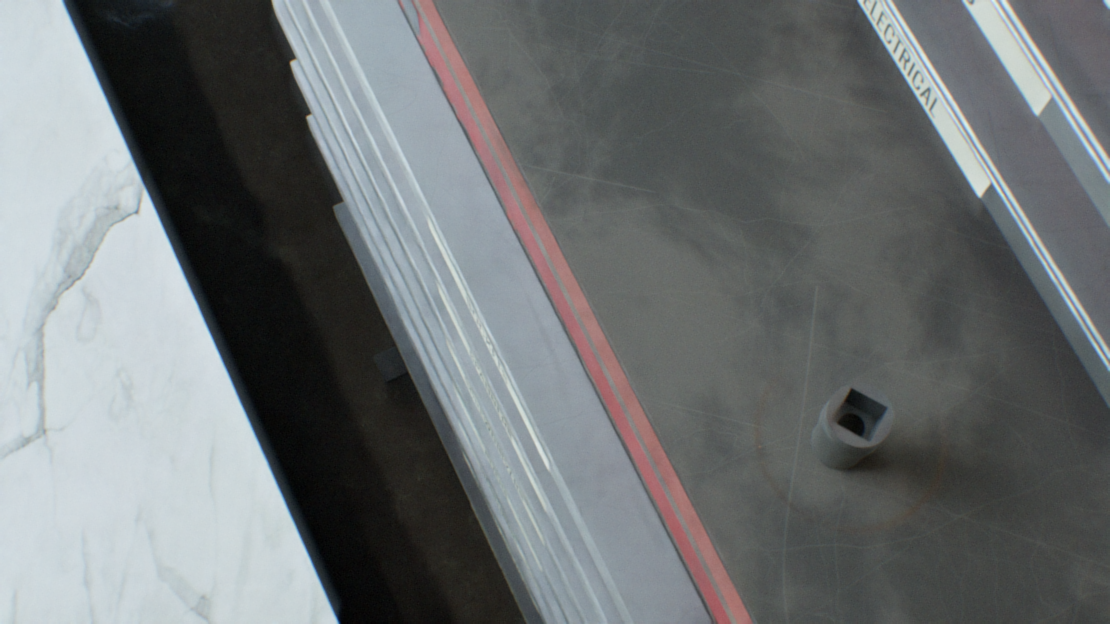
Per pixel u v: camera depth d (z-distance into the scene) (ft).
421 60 2.030
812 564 1.708
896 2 1.672
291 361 5.086
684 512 1.738
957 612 1.695
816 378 1.779
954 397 1.775
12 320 2.702
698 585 1.813
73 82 2.855
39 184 2.787
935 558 1.713
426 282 2.459
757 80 1.902
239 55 5.449
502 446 2.375
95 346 2.690
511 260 1.941
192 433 2.643
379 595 4.843
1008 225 1.630
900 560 1.712
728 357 1.785
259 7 5.513
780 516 1.725
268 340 5.108
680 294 1.809
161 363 2.682
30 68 2.862
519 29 1.918
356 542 4.896
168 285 2.729
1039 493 1.740
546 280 1.894
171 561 2.571
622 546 1.826
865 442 1.626
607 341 1.798
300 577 2.567
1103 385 1.582
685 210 1.844
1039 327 1.805
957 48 1.656
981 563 1.713
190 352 2.690
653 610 1.802
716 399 1.768
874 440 1.627
